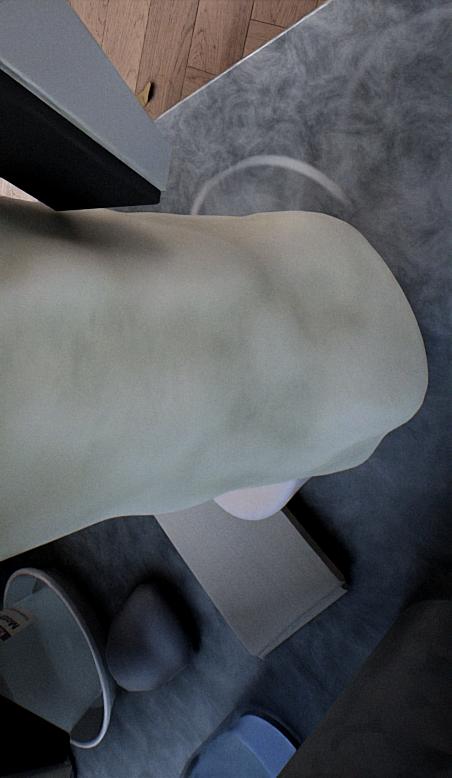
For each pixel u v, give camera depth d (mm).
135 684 470
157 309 82
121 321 77
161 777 502
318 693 399
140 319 79
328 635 392
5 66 66
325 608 392
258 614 412
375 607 369
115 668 482
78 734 539
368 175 354
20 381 63
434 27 325
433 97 327
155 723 503
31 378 64
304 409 105
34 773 56
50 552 581
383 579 365
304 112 377
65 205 92
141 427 75
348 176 362
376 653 325
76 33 75
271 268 113
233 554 420
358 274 125
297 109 380
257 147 401
